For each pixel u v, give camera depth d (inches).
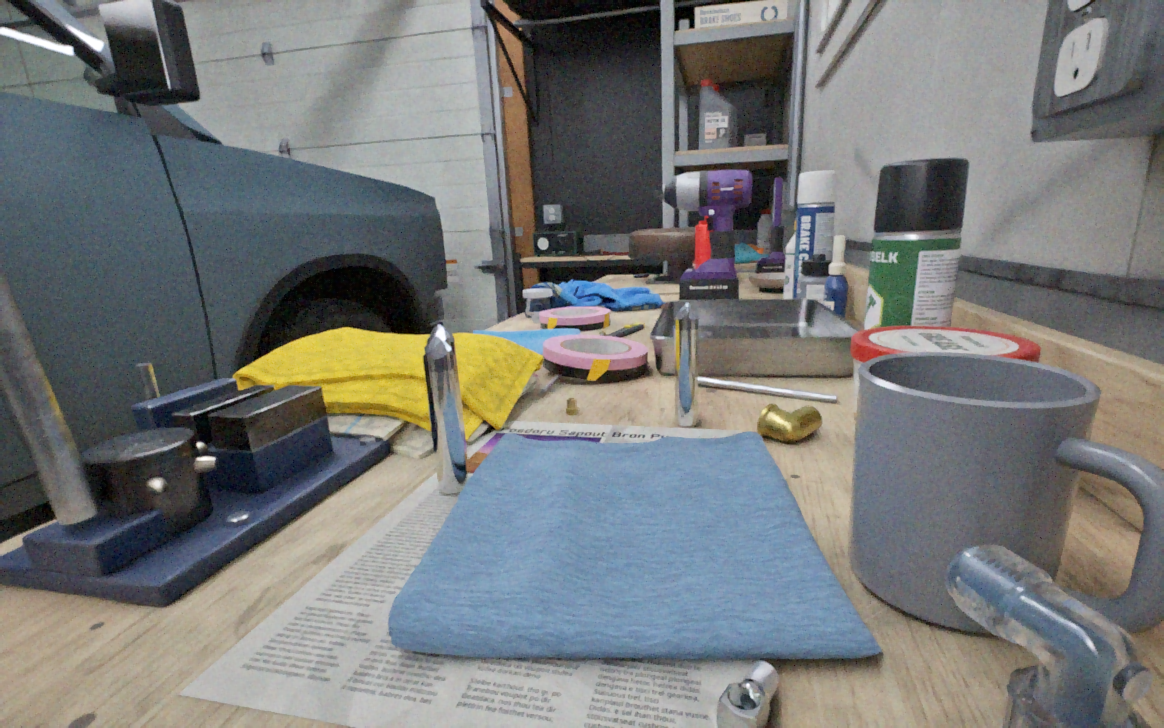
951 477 7.89
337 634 8.98
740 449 14.66
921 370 10.29
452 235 130.08
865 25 36.96
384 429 16.38
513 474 13.44
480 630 8.18
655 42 113.09
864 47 37.10
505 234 125.39
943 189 16.10
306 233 75.64
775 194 64.26
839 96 45.14
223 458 12.98
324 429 15.02
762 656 7.89
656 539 10.79
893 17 30.65
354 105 126.86
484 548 10.47
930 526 8.24
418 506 13.11
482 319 134.44
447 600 8.60
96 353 50.72
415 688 7.85
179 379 59.00
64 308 48.01
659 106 116.15
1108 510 11.79
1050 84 11.31
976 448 7.62
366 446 15.76
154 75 50.45
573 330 32.46
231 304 64.49
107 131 52.40
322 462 14.75
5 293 8.99
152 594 9.75
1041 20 16.05
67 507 9.98
